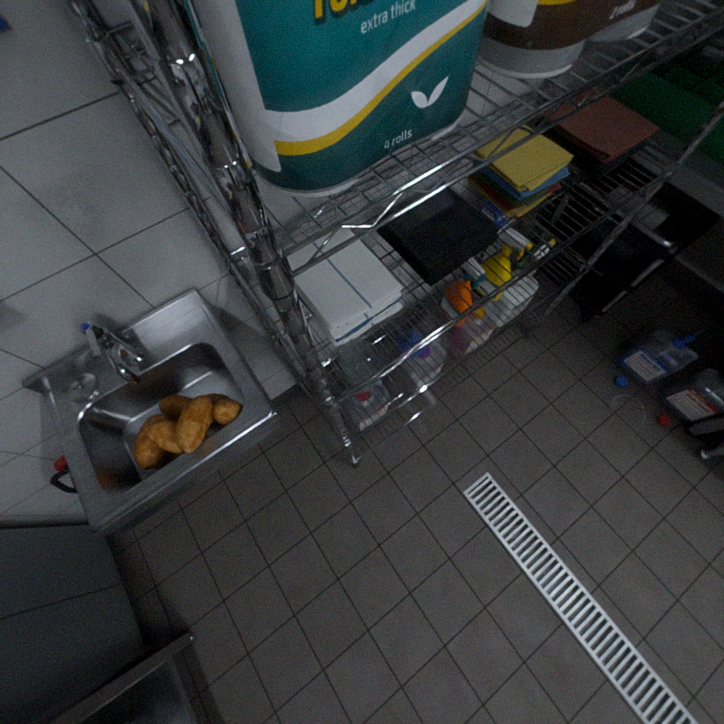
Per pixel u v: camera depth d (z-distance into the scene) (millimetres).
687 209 1327
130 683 951
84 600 1122
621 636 1260
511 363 1698
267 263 269
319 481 1504
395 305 699
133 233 639
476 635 1273
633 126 846
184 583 1366
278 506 1469
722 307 1741
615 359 1690
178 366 830
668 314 1781
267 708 1209
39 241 559
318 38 197
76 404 753
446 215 764
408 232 748
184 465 694
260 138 252
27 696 833
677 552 1360
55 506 1159
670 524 1400
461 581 1342
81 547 1237
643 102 1070
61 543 1174
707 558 1349
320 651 1268
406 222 760
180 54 146
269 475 1520
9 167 473
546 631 1272
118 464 774
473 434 1566
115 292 706
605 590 1317
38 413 821
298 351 419
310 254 688
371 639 1278
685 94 984
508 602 1311
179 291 800
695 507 1421
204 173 314
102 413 789
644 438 1537
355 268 673
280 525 1439
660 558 1353
